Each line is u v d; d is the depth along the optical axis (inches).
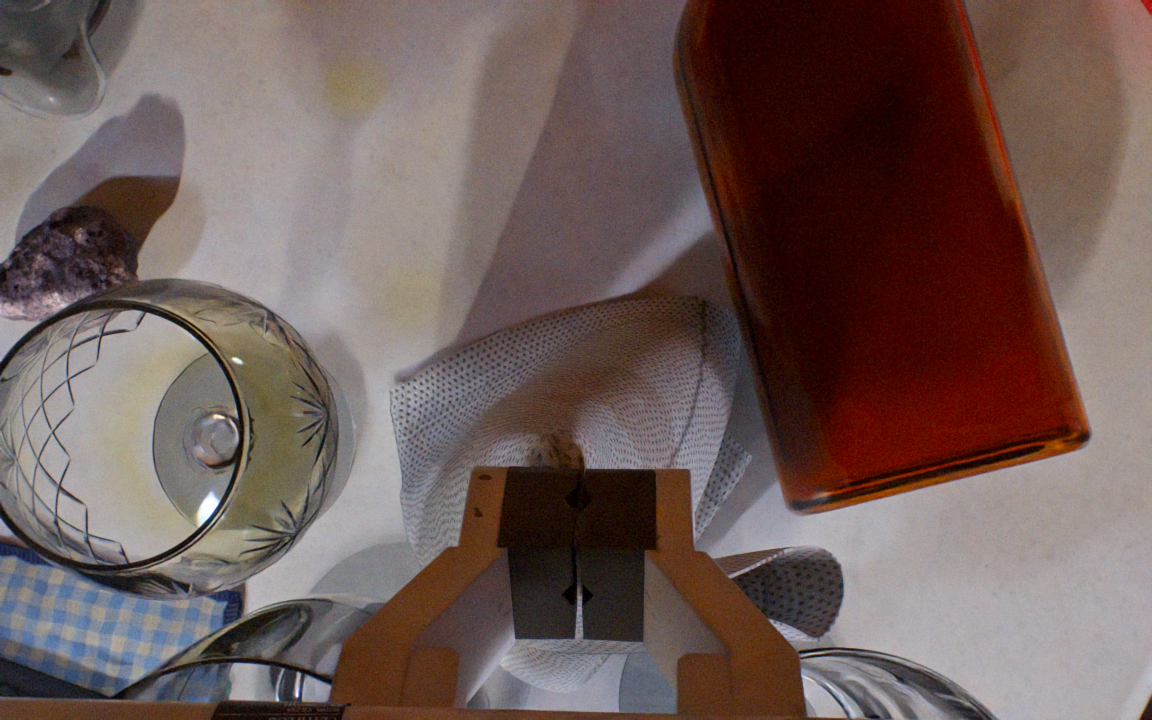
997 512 15.45
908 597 15.37
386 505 15.44
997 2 15.91
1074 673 15.31
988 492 15.47
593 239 15.68
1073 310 15.63
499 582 5.81
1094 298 15.64
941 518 15.44
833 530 15.43
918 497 15.46
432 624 5.36
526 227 15.69
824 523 15.44
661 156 15.76
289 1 15.89
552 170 15.74
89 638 15.06
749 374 15.56
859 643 15.33
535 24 15.87
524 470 6.24
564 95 15.81
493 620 5.89
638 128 15.78
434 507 11.70
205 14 15.87
